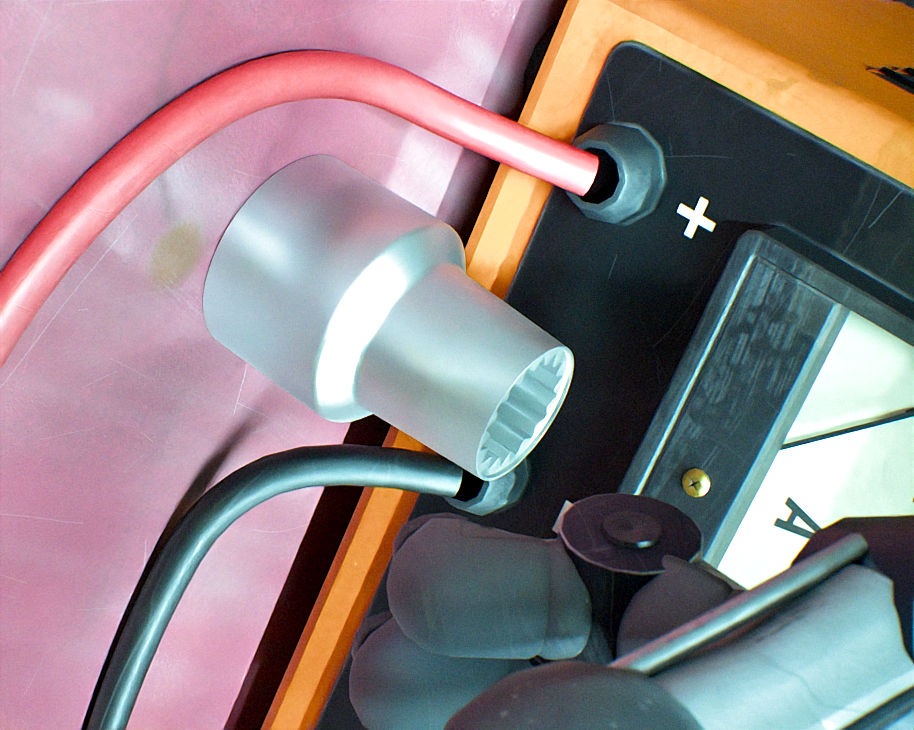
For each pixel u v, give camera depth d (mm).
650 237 239
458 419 209
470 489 262
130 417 229
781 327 220
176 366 231
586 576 160
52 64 181
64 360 211
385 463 247
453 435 211
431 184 259
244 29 204
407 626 164
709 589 155
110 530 240
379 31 226
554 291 249
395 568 165
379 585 275
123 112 195
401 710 172
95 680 259
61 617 242
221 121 199
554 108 247
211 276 224
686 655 120
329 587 283
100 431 225
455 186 265
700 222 234
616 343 244
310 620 286
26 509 221
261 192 223
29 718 249
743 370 224
